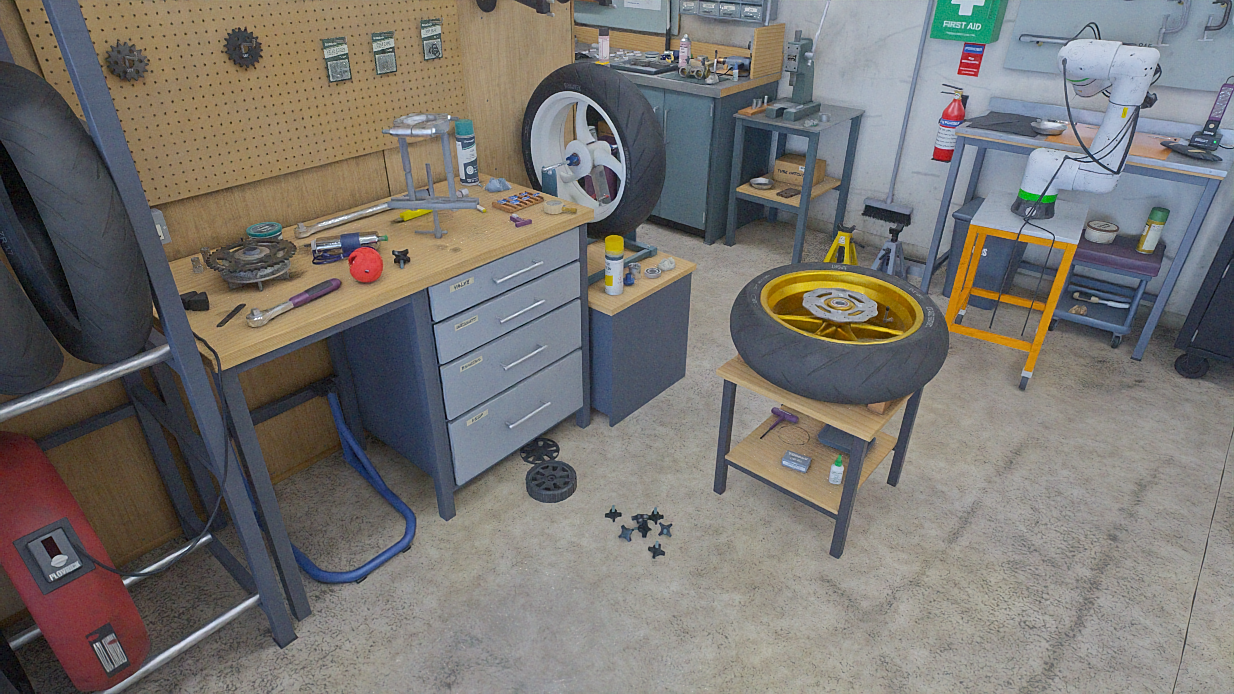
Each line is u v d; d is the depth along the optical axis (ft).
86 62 3.986
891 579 7.115
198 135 6.342
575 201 9.034
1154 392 9.889
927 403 9.648
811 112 12.848
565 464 8.339
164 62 5.969
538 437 9.000
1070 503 8.038
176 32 5.962
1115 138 8.347
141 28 5.774
